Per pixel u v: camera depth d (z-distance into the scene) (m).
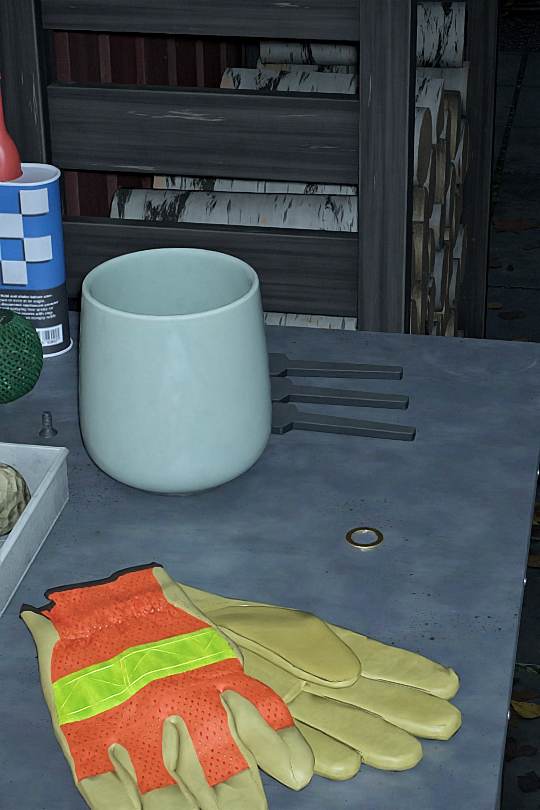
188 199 2.057
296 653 1.151
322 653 1.151
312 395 1.511
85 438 1.371
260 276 1.908
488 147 3.079
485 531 1.327
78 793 1.068
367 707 1.119
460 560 1.292
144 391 1.308
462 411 1.498
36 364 1.510
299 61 2.850
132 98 1.844
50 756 1.099
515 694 2.535
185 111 1.840
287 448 1.445
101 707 1.115
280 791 1.067
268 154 1.844
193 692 1.103
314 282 1.899
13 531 1.250
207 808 1.039
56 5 1.814
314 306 1.912
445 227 2.860
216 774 1.060
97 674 1.134
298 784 1.047
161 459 1.329
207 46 2.846
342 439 1.457
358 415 1.494
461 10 2.791
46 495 1.318
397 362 1.583
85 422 1.362
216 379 1.312
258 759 1.065
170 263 1.403
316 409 1.505
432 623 1.221
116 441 1.336
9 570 1.245
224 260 1.386
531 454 1.430
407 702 1.122
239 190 2.225
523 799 2.334
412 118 1.814
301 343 1.621
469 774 1.078
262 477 1.404
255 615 1.199
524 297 3.765
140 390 1.309
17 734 1.119
